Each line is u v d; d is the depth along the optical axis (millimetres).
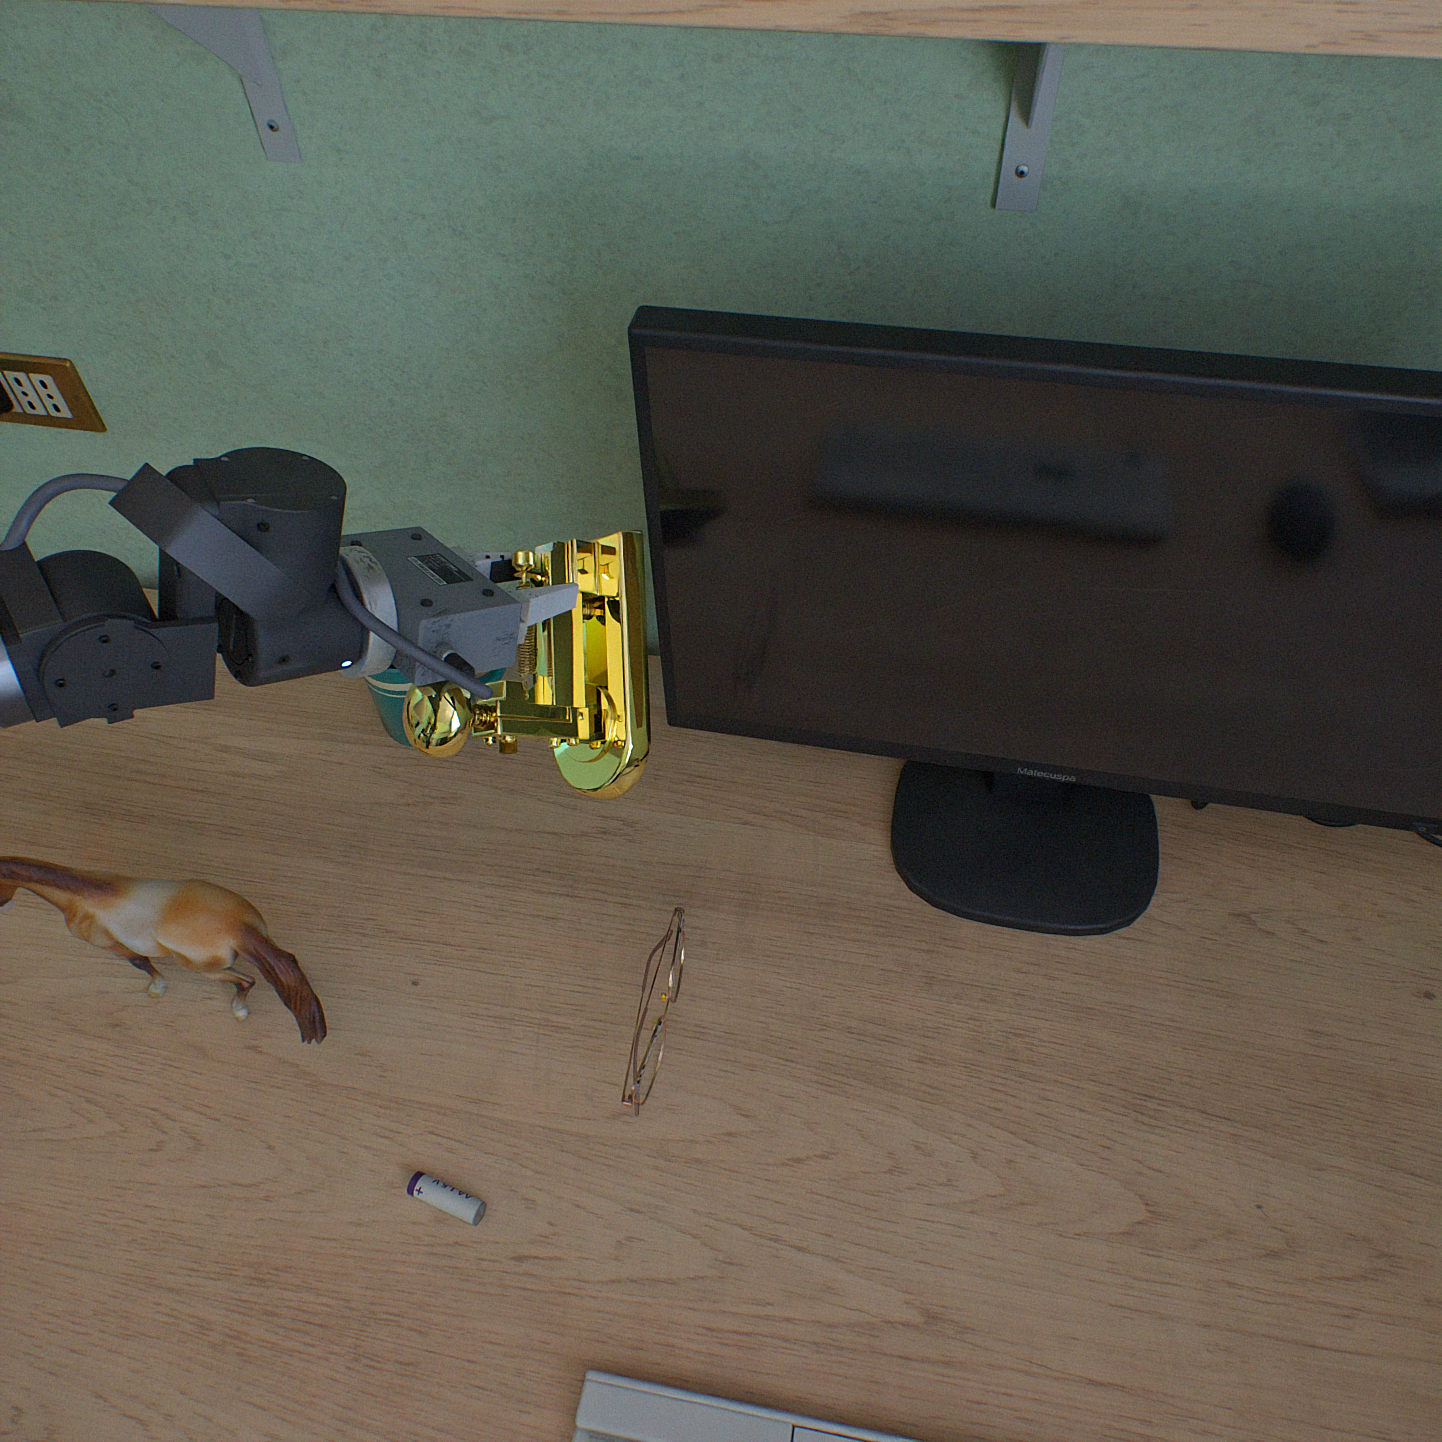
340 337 884
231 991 821
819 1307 674
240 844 905
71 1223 719
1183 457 585
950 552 663
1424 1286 672
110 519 1099
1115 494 610
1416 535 591
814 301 780
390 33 706
